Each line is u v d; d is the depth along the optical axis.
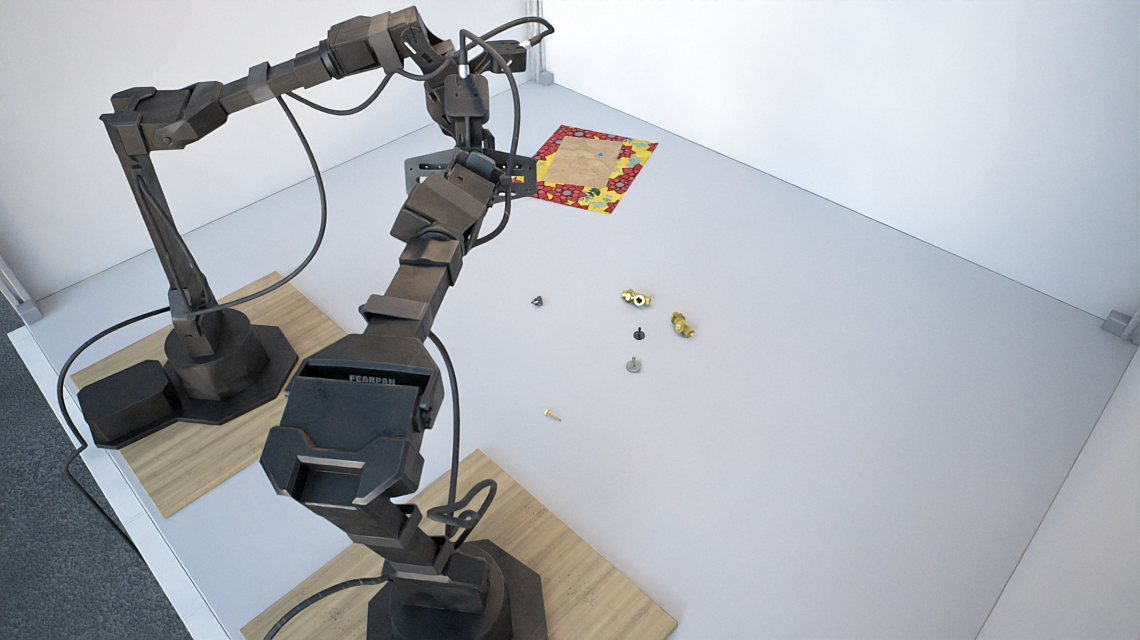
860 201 1.400
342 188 1.510
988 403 1.056
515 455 1.001
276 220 1.428
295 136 1.471
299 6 1.347
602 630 0.807
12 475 1.991
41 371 1.137
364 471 0.446
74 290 1.279
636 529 0.914
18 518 1.890
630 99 1.700
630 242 1.356
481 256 1.332
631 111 1.718
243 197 1.452
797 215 1.413
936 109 1.203
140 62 1.198
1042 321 1.183
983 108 1.149
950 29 1.123
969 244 1.285
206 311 0.950
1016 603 0.688
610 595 0.837
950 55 1.143
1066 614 0.461
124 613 1.697
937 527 0.909
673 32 1.509
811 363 1.121
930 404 1.057
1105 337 1.153
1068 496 0.819
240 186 1.436
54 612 1.700
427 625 0.732
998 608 0.787
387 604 0.824
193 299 0.970
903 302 1.222
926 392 1.074
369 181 1.528
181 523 0.929
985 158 1.187
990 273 1.275
